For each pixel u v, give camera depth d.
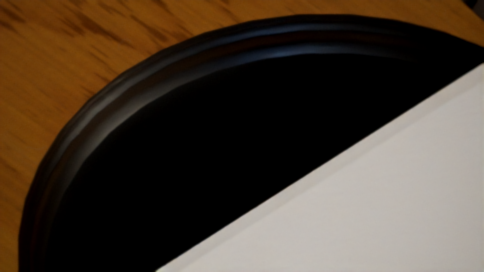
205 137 0.097
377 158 0.056
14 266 0.207
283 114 0.096
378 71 0.093
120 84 0.104
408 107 0.095
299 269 0.051
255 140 0.097
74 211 0.097
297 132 0.096
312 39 0.095
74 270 0.097
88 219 0.097
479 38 0.198
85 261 0.099
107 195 0.098
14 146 0.205
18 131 0.204
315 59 0.093
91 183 0.096
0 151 0.205
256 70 0.094
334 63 0.093
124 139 0.096
